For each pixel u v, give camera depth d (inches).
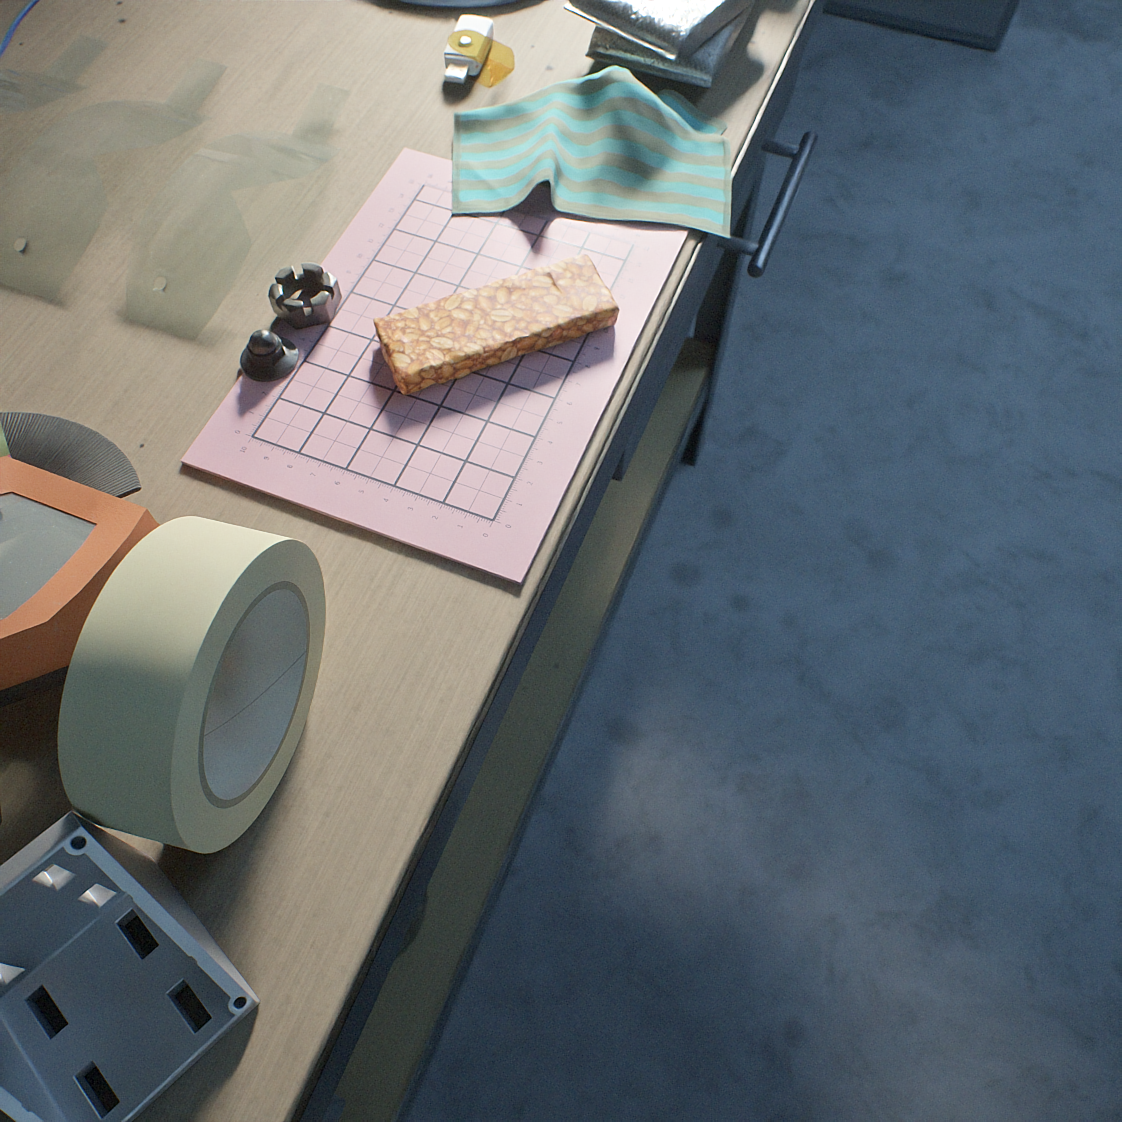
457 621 16.63
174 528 12.86
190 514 17.64
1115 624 51.53
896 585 52.59
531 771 38.67
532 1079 41.08
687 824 46.30
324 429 18.43
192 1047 13.17
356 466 18.03
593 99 22.22
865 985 42.93
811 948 43.65
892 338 61.06
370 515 17.52
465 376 19.07
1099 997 42.74
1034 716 49.02
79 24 24.66
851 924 44.16
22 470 16.00
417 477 17.92
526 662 17.75
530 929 43.98
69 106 23.12
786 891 44.84
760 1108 40.61
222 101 23.24
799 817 46.49
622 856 45.57
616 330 19.67
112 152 22.34
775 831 46.17
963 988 42.89
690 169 21.93
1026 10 77.79
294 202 21.58
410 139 22.61
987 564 53.24
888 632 51.23
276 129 22.76
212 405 18.84
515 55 24.15
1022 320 61.85
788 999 42.63
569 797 46.90
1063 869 45.39
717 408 58.32
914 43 75.64
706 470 56.15
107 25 24.65
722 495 55.32
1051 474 56.14
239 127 22.79
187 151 22.37
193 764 12.05
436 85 23.57
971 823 46.40
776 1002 42.57
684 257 20.83
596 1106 40.61
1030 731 48.64
